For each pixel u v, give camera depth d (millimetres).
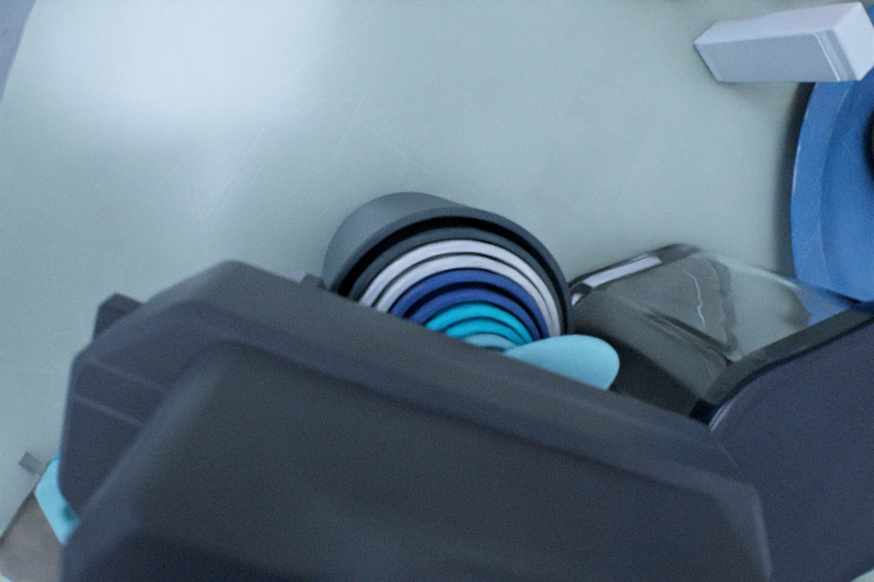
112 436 90
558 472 84
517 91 249
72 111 220
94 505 51
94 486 93
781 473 162
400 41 236
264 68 230
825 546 176
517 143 255
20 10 819
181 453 59
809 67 198
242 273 101
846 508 174
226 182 238
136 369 87
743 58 229
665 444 100
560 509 75
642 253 278
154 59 221
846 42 175
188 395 70
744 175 278
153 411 89
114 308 101
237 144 235
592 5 245
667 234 278
